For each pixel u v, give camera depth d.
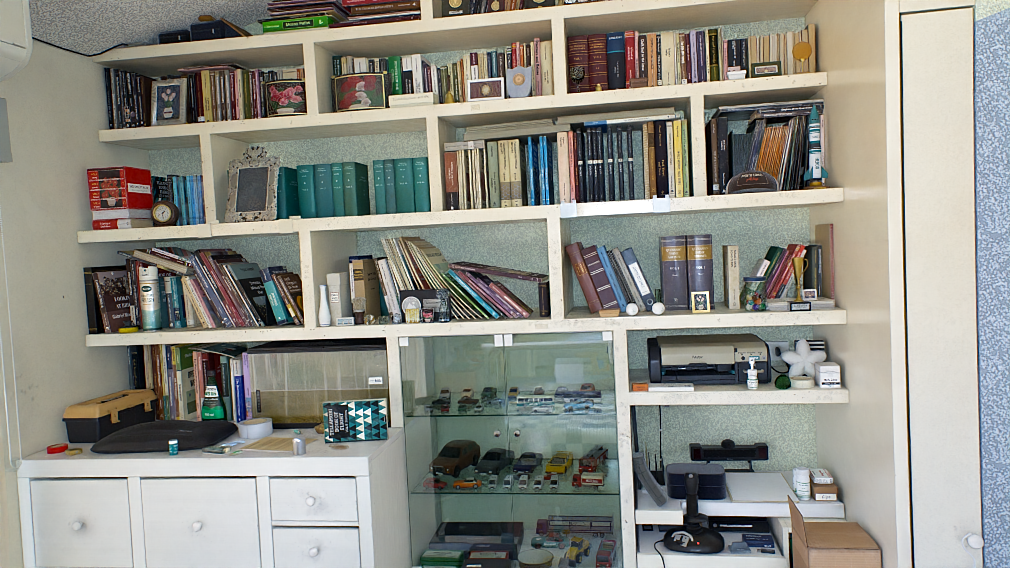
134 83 2.953
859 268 2.237
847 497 2.476
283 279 2.775
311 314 2.676
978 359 1.970
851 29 2.230
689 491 2.521
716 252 2.884
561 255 2.525
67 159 2.776
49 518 2.487
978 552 1.991
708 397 2.470
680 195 2.606
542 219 2.645
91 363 2.852
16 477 2.498
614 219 2.939
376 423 2.483
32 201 2.607
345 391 2.971
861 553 2.150
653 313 2.567
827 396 2.411
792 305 2.416
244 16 3.046
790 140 2.600
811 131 2.452
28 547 2.506
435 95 2.756
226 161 2.977
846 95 2.300
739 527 2.634
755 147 2.607
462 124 2.927
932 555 2.010
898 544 2.022
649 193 2.641
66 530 2.479
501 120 2.878
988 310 1.950
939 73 1.936
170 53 2.873
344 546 2.327
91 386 2.847
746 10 2.657
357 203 2.814
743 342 2.592
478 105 2.695
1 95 2.502
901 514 2.016
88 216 2.868
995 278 1.943
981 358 1.959
